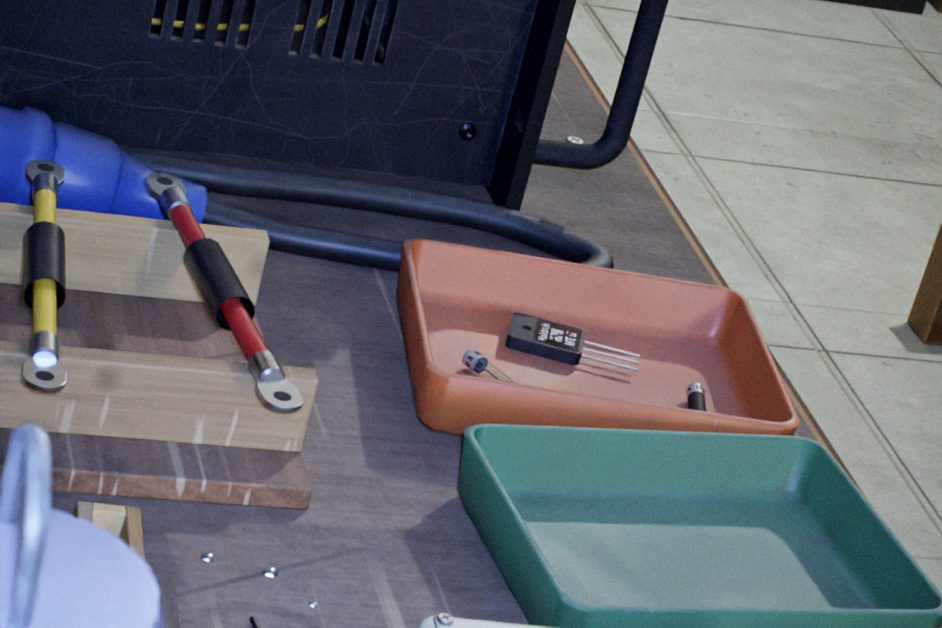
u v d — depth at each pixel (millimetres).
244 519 810
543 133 1147
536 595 782
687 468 878
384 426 882
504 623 722
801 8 3947
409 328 919
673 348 979
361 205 1027
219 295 843
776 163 3358
